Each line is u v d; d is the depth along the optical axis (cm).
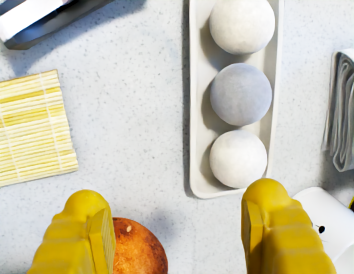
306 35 38.0
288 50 38.2
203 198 43.0
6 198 37.1
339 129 40.5
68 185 38.2
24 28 26.9
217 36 31.1
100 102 35.6
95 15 32.3
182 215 43.3
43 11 26.5
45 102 33.1
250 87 31.4
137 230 34.8
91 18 32.3
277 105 37.1
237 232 46.5
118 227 34.1
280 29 33.9
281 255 12.1
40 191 37.7
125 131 37.4
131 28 33.5
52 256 13.2
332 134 43.0
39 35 27.9
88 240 14.6
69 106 35.0
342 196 49.2
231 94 31.8
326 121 42.9
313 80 40.4
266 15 29.1
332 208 40.9
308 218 14.7
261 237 14.3
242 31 29.2
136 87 35.9
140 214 41.8
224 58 36.5
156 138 38.5
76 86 34.4
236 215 45.3
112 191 39.7
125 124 37.1
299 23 37.3
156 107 37.2
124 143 37.9
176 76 36.4
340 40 39.3
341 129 40.4
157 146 38.9
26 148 34.5
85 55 33.5
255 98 31.5
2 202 37.1
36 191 37.6
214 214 44.4
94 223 15.5
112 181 39.3
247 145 34.6
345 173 47.5
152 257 33.6
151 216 42.2
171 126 38.4
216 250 46.9
